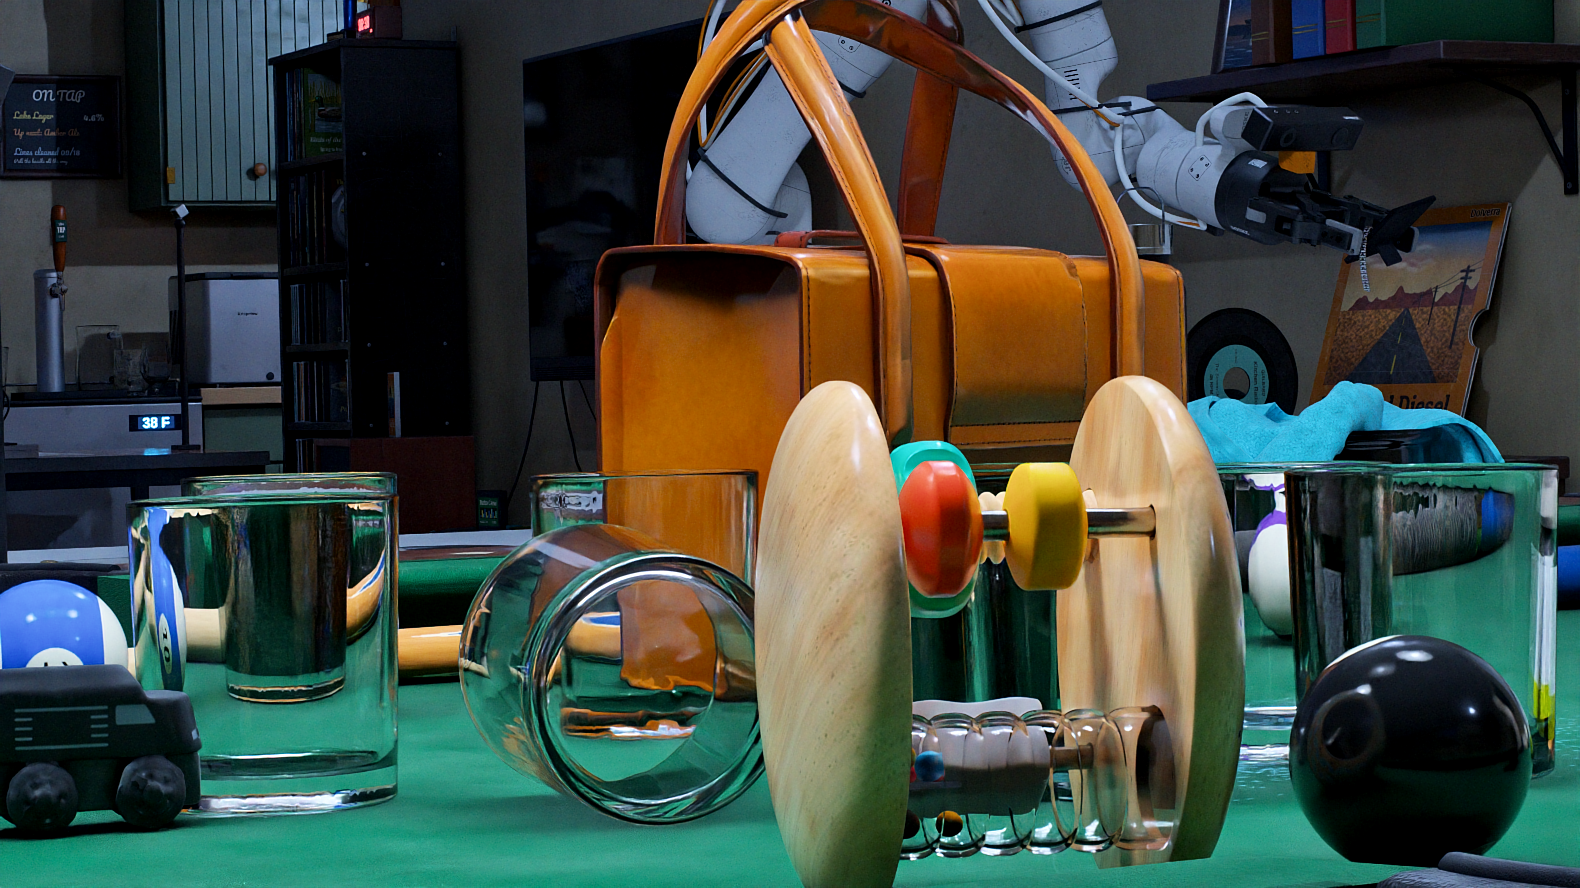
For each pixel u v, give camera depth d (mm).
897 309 1299
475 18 7129
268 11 9984
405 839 957
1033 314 1366
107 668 992
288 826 992
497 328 7075
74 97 10047
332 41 7092
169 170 9852
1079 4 3181
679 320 1330
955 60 1442
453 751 1189
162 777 988
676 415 1330
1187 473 760
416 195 7139
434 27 7325
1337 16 4155
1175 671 761
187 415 8849
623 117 6213
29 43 10005
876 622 736
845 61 3202
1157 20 4949
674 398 1330
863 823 747
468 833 967
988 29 5356
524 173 6932
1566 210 4189
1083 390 1393
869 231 1302
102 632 1243
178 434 9531
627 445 1340
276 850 940
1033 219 5258
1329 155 4603
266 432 9705
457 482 6832
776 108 3230
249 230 10307
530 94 6572
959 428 1336
